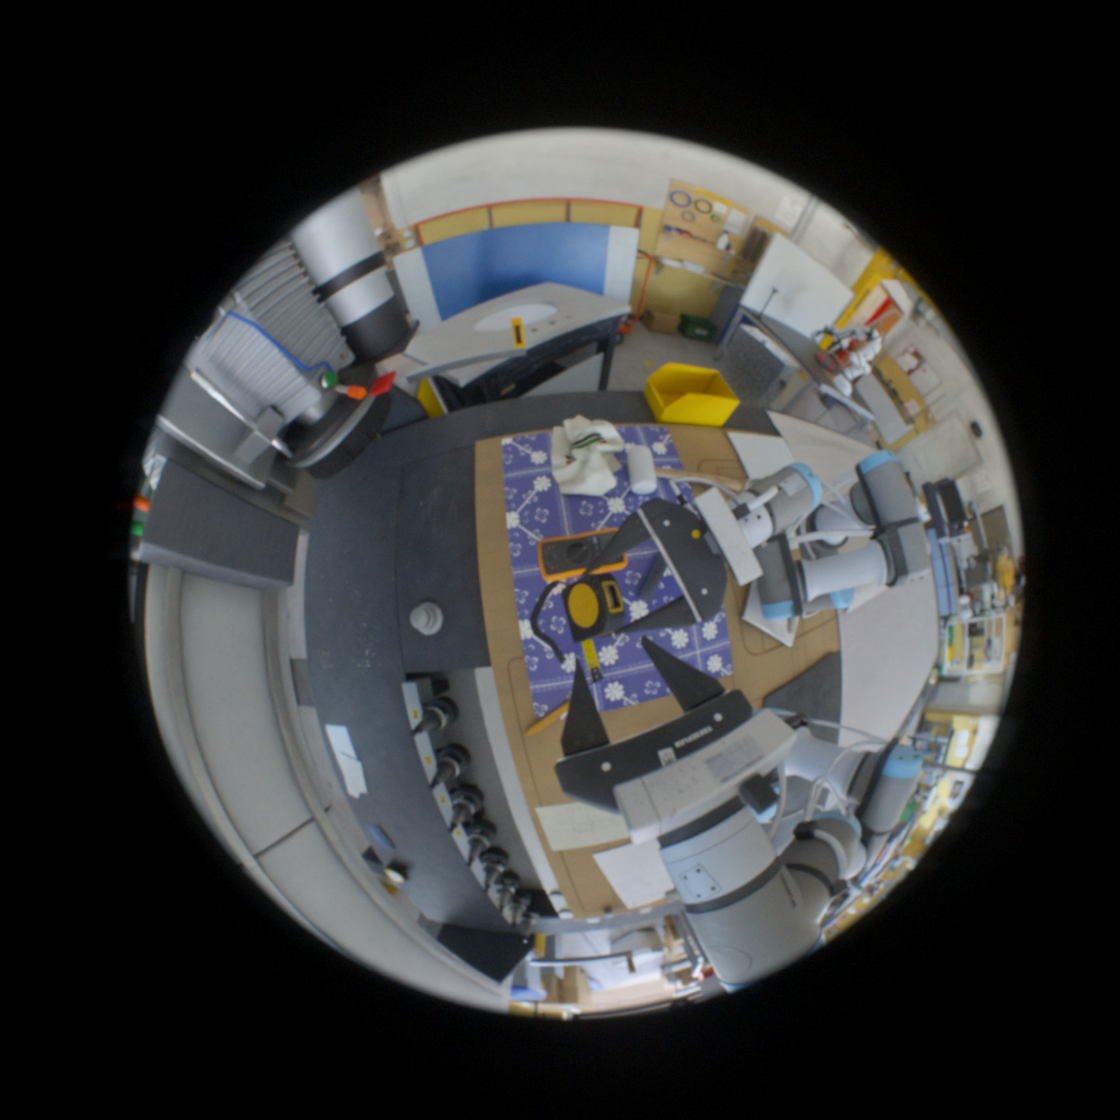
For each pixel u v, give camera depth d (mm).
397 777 404
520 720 451
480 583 515
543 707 458
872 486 169
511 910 263
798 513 213
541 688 466
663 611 271
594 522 537
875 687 478
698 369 546
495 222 656
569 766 135
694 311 1807
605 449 528
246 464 109
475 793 403
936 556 1164
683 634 499
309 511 260
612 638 492
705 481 282
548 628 490
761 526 220
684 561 255
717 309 1675
